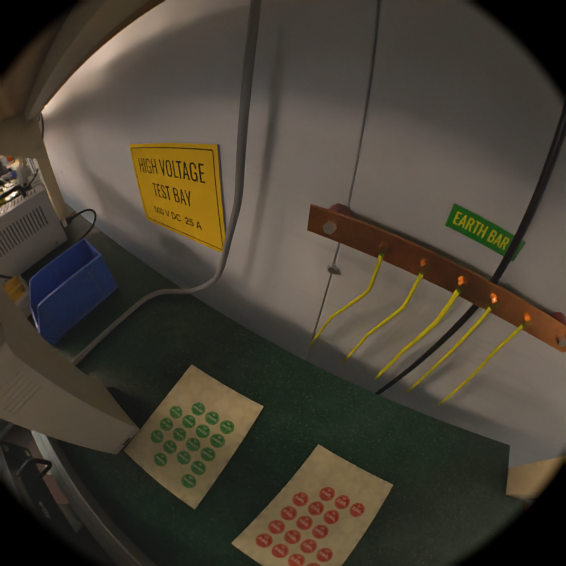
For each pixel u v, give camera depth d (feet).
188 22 0.412
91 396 0.469
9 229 0.923
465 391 0.717
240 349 0.924
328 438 0.668
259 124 0.580
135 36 0.501
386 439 0.646
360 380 1.083
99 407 0.456
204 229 1.009
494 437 0.746
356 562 0.327
